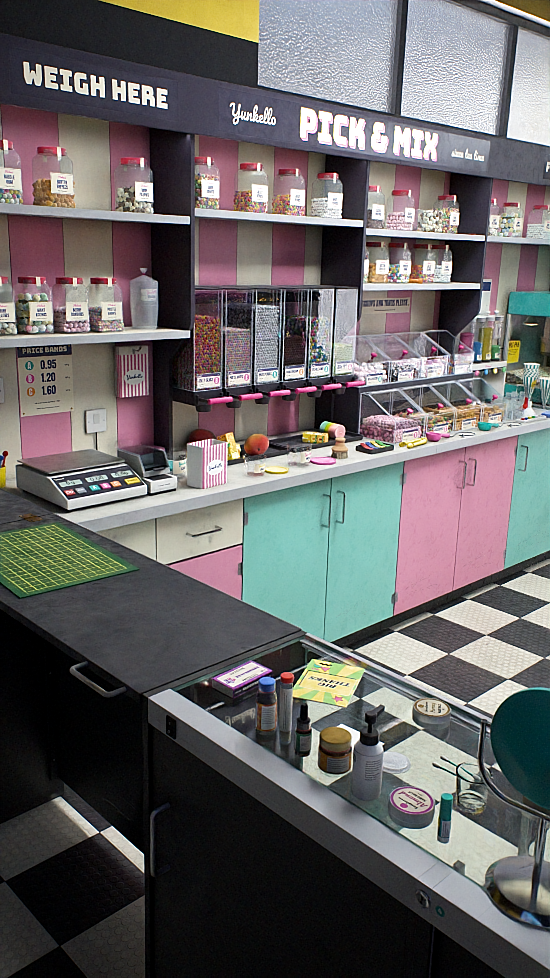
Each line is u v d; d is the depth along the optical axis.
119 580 1.965
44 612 1.781
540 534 4.700
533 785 1.003
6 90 2.423
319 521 3.360
